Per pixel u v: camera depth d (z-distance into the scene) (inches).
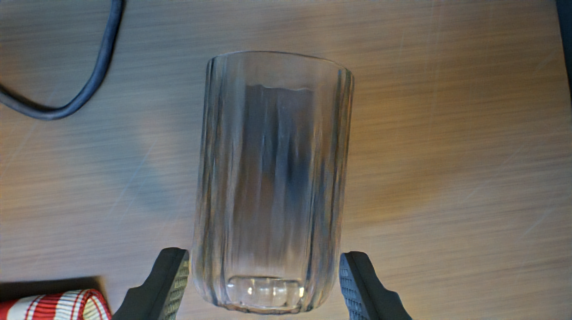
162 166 8.69
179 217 8.67
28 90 8.57
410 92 9.11
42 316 7.86
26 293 8.41
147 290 5.73
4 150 8.49
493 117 9.21
